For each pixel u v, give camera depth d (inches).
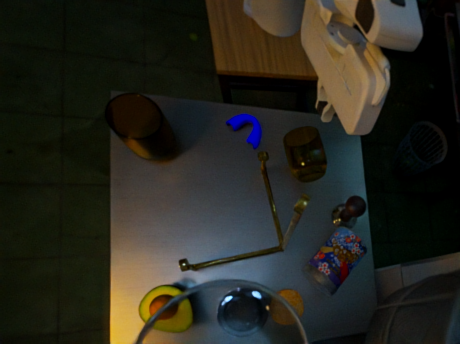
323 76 13.99
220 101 48.82
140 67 45.43
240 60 26.75
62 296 38.38
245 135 20.13
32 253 37.98
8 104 39.32
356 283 21.33
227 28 26.76
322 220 21.13
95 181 41.38
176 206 18.08
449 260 14.79
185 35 48.43
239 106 20.27
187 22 48.84
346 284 21.06
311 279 18.63
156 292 15.95
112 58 44.35
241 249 19.00
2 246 37.09
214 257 18.39
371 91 11.53
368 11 9.53
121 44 45.00
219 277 18.33
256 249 19.31
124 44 45.14
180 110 18.94
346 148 22.61
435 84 65.28
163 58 46.79
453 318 4.82
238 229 19.11
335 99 13.54
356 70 11.61
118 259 16.70
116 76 44.14
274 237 19.82
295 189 20.78
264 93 51.59
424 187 60.33
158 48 46.75
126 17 45.77
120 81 44.22
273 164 20.50
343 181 22.13
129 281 16.72
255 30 27.65
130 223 17.14
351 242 18.28
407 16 9.92
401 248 56.48
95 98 42.82
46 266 38.26
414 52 64.52
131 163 17.59
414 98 62.78
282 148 20.89
